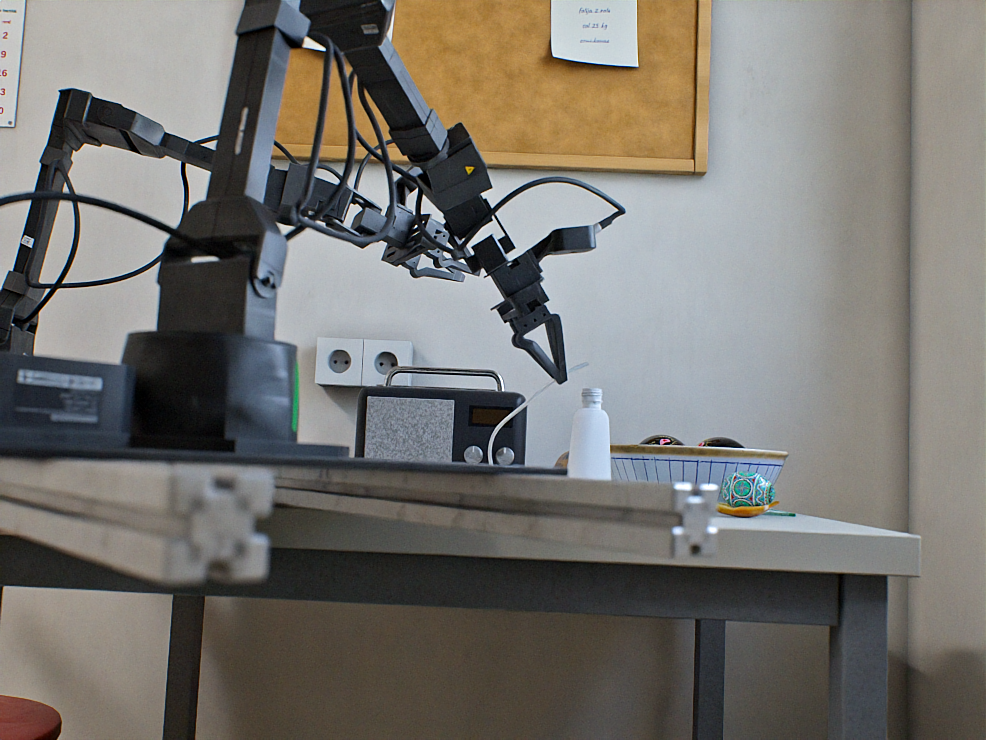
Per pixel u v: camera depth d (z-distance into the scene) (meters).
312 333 1.601
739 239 1.603
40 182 1.183
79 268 1.618
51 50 1.653
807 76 1.627
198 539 0.339
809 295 1.593
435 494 0.689
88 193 1.629
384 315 1.602
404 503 0.705
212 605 1.564
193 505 0.339
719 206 1.609
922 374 1.528
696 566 0.830
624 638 1.548
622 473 1.148
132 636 1.561
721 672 1.443
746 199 1.609
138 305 1.610
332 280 1.609
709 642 1.448
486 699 1.543
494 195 1.617
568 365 1.589
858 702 0.836
